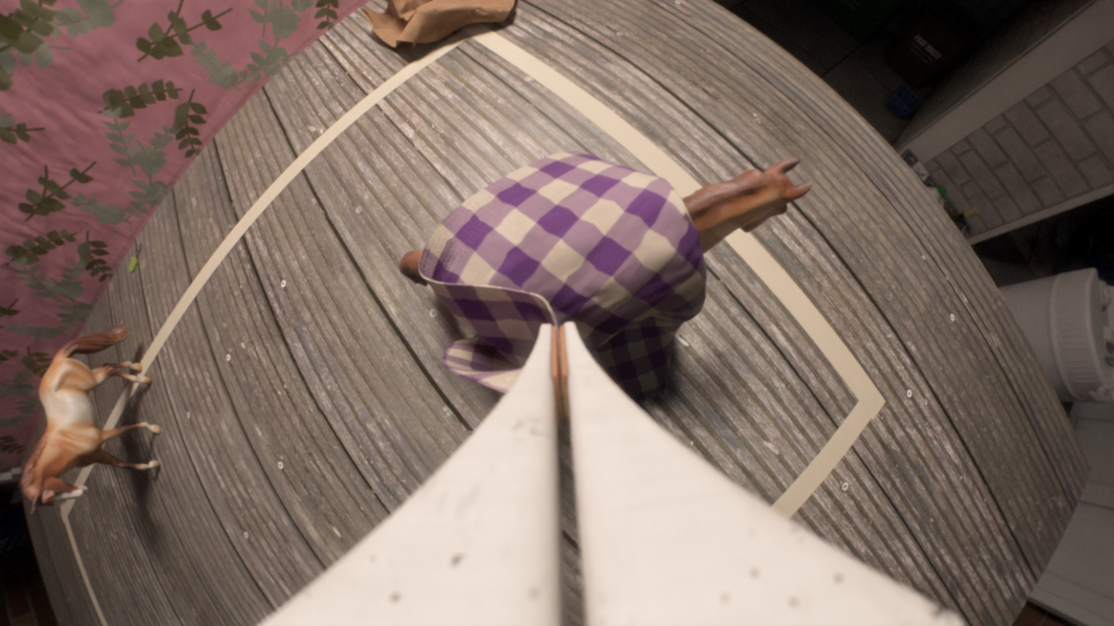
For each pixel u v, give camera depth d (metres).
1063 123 0.412
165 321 0.295
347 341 0.272
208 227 0.313
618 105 0.297
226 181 0.323
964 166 0.754
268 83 0.353
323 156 0.312
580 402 0.061
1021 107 0.491
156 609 0.224
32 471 0.122
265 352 0.276
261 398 0.268
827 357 0.245
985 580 0.182
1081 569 0.355
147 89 0.229
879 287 0.252
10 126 0.127
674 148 0.286
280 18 0.298
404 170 0.299
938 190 0.810
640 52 0.310
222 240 0.306
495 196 0.150
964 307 0.240
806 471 0.230
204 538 0.243
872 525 0.214
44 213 0.196
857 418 0.234
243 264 0.297
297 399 0.266
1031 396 0.213
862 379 0.239
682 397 0.249
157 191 0.320
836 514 0.220
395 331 0.271
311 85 0.339
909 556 0.202
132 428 0.236
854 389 0.238
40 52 0.119
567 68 0.310
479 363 0.181
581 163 0.161
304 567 0.236
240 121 0.343
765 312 0.256
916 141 0.871
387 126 0.311
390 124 0.311
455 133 0.302
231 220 0.310
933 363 0.234
